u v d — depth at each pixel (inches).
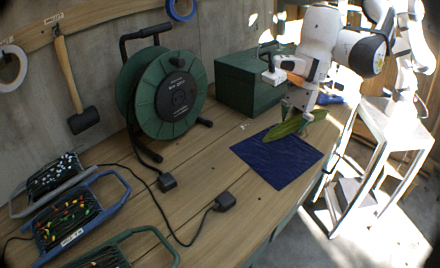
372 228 44.98
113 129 28.93
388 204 39.52
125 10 22.05
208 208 18.82
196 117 27.49
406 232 41.46
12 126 17.27
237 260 15.20
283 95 33.18
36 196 19.72
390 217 47.35
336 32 15.22
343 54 16.28
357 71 15.58
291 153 24.29
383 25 13.88
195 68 24.09
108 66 24.66
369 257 39.77
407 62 25.59
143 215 18.82
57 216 17.32
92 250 14.12
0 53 11.68
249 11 38.74
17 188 18.63
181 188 21.33
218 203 18.86
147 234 17.24
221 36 36.56
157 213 19.02
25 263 12.58
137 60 22.73
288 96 20.19
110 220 18.20
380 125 30.53
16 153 18.53
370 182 33.16
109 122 28.03
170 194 20.77
